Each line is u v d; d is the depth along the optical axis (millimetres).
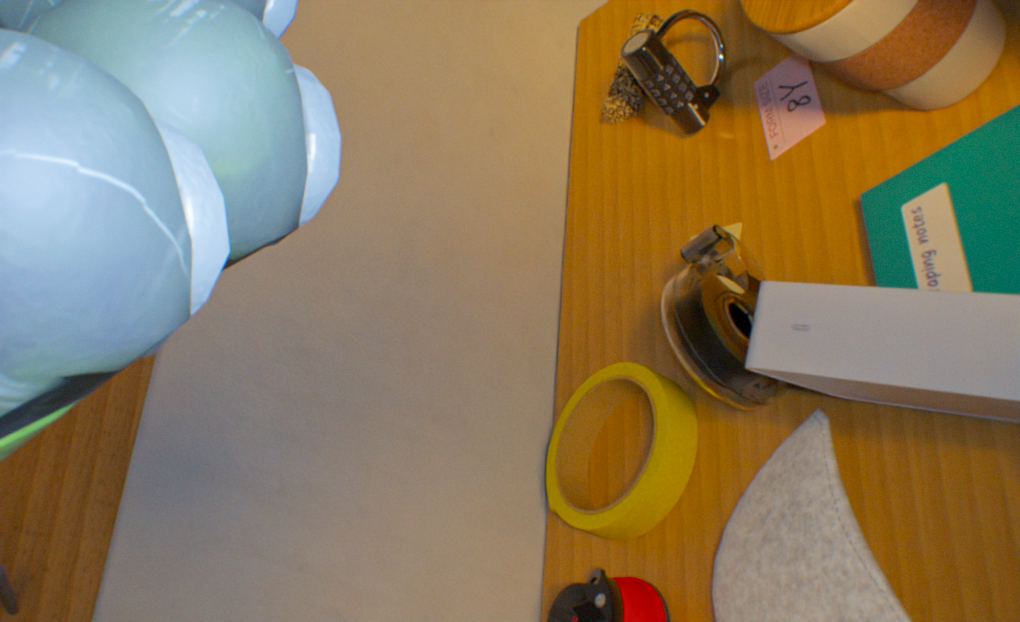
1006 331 446
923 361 468
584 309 790
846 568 536
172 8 52
